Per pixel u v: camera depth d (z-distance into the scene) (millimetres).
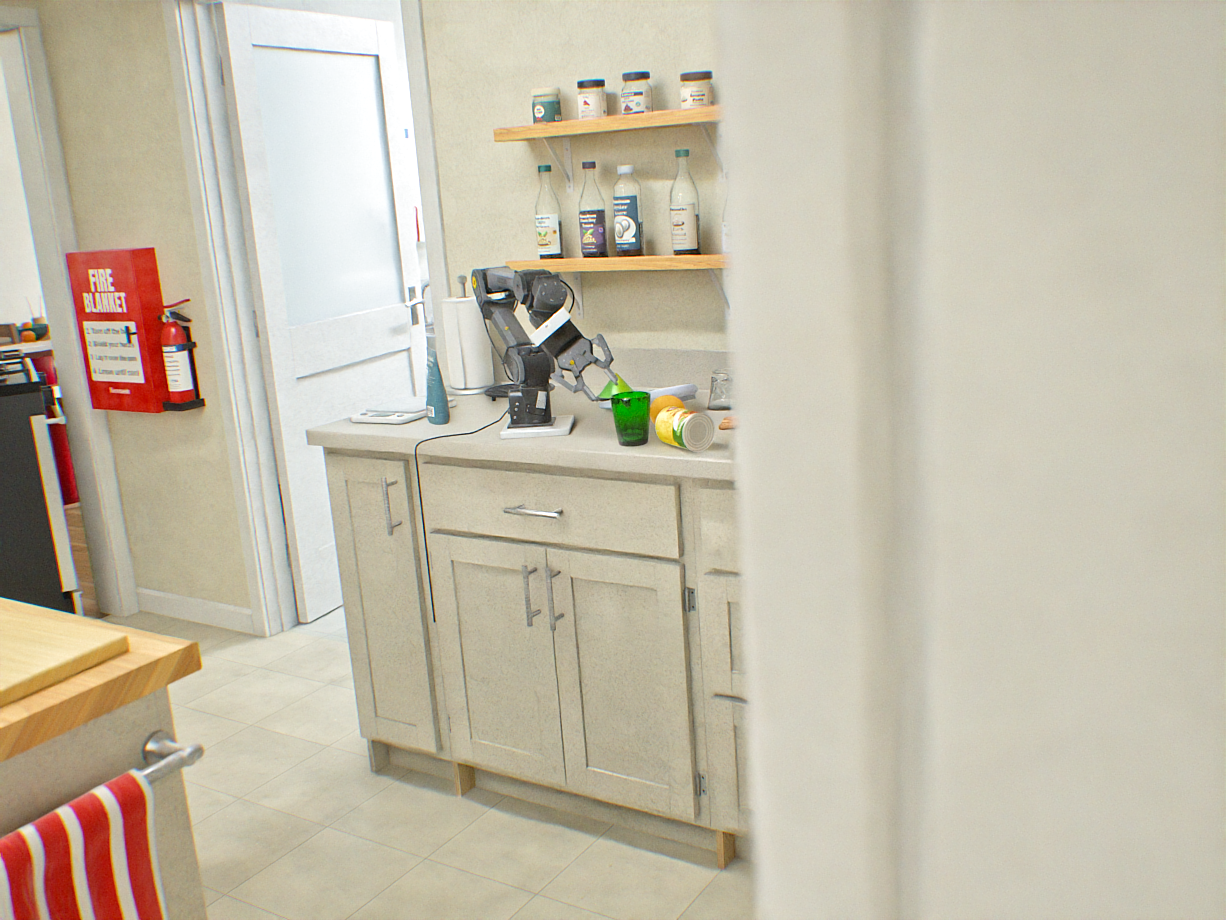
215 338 3832
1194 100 342
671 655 2415
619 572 2436
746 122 417
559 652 2574
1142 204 356
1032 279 378
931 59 379
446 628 2740
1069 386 380
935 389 404
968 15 370
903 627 442
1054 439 386
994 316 387
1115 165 358
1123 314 366
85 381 4161
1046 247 374
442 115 3160
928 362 404
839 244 410
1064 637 400
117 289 3914
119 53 3782
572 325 2429
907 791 457
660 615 2406
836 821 466
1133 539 381
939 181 387
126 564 4350
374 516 2791
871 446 424
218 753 3227
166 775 1408
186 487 4120
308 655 3871
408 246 4566
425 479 2664
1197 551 371
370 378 4416
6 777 1305
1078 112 360
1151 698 389
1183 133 346
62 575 4112
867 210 404
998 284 384
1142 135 352
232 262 3805
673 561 2383
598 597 2491
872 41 392
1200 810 389
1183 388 362
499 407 2898
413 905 2479
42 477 4027
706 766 2460
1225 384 356
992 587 409
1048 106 364
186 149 3696
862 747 453
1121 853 407
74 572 4128
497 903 2465
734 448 2305
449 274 3275
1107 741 401
